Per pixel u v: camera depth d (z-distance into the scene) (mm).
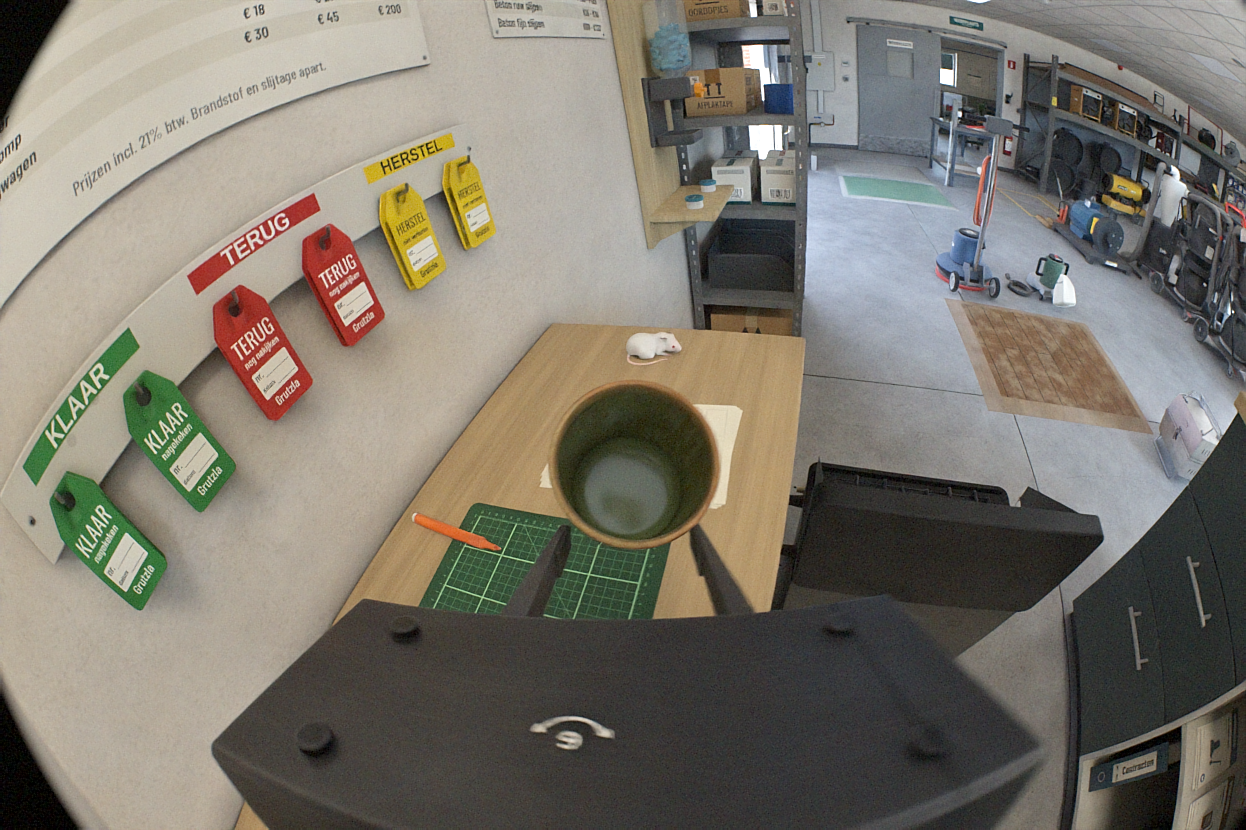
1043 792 529
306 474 347
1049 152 3790
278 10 175
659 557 395
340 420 386
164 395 178
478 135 505
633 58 860
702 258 1768
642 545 164
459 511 468
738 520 416
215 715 194
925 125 5234
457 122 462
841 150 5966
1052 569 518
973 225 3219
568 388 611
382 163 361
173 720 143
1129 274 2385
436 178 440
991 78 6945
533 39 547
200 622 210
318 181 307
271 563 300
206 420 237
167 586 184
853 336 2109
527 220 654
